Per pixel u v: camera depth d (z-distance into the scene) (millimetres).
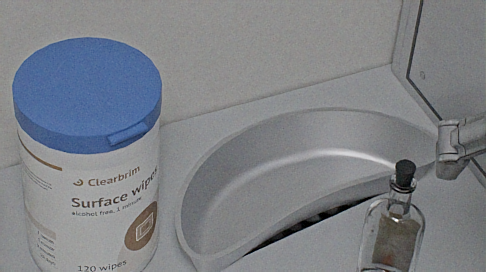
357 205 1095
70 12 1025
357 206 1094
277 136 1112
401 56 1195
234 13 1103
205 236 1057
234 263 1041
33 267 1026
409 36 1171
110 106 914
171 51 1101
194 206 1054
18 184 1089
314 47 1175
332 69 1206
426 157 1106
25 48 1029
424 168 1092
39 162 926
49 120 901
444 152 732
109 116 907
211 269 1014
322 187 1105
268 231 1038
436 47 1130
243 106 1175
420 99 1182
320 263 1046
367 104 1187
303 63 1183
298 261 1046
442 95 1143
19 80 928
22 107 908
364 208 1093
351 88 1202
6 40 1016
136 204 964
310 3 1135
